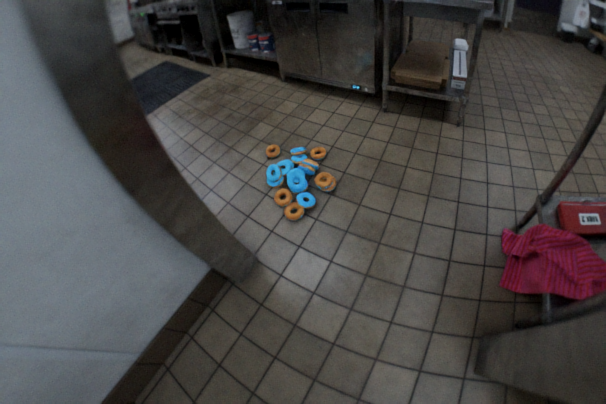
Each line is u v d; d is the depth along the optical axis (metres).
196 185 1.010
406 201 1.010
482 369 0.267
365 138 1.432
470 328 0.440
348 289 0.635
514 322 0.410
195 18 2.545
